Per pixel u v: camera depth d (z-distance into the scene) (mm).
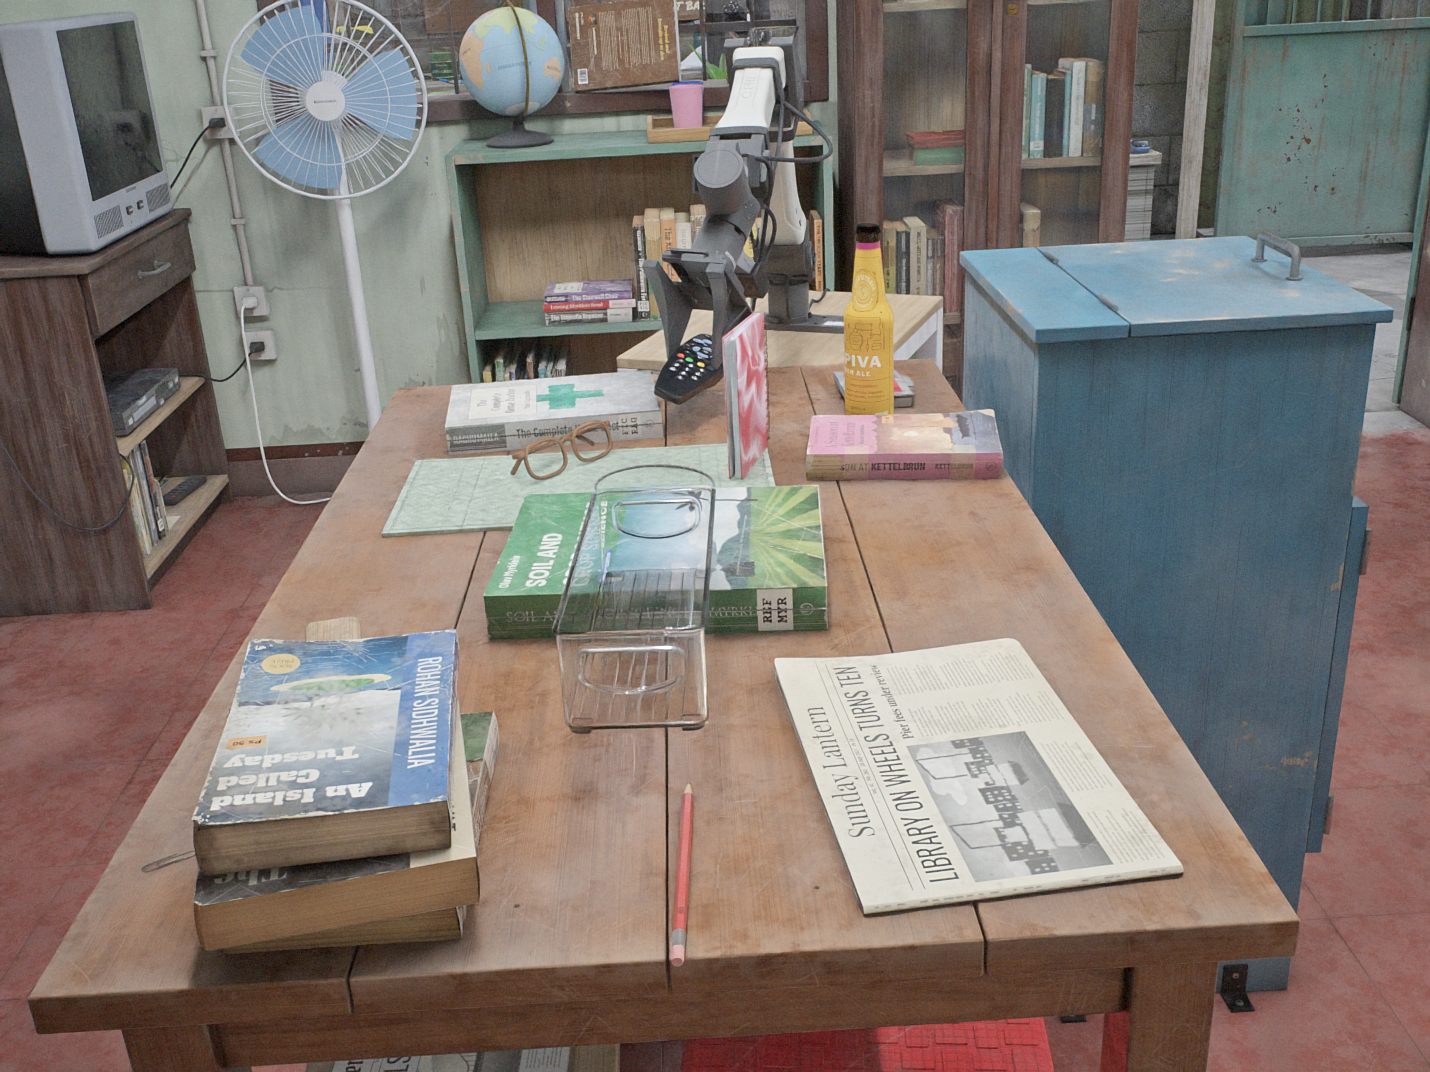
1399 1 5605
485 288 3401
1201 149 5236
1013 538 1275
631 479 1453
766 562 1156
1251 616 1567
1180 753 932
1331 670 1599
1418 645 2583
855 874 819
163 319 3391
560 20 3260
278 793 776
